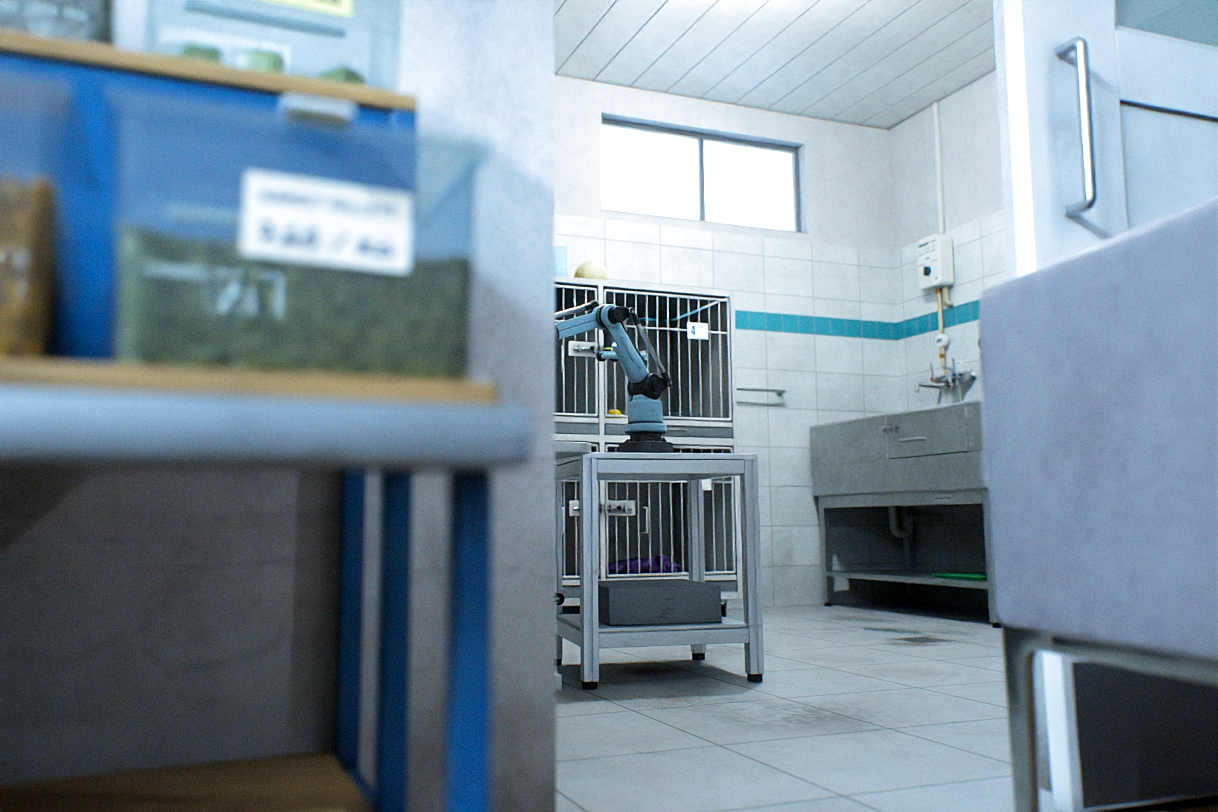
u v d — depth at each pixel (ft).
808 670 9.735
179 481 3.676
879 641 12.035
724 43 15.550
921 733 6.859
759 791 5.407
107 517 3.575
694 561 10.571
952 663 10.182
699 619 9.220
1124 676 5.061
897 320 18.547
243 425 1.837
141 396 1.779
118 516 3.588
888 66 16.414
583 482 8.858
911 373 18.135
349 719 3.685
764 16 14.741
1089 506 3.677
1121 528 3.519
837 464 16.617
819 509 17.198
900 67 16.457
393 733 2.951
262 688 3.700
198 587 3.658
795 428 17.503
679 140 17.676
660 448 9.658
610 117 17.059
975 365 16.699
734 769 5.884
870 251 18.564
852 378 18.080
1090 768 4.909
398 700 2.968
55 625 3.477
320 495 3.856
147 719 3.549
